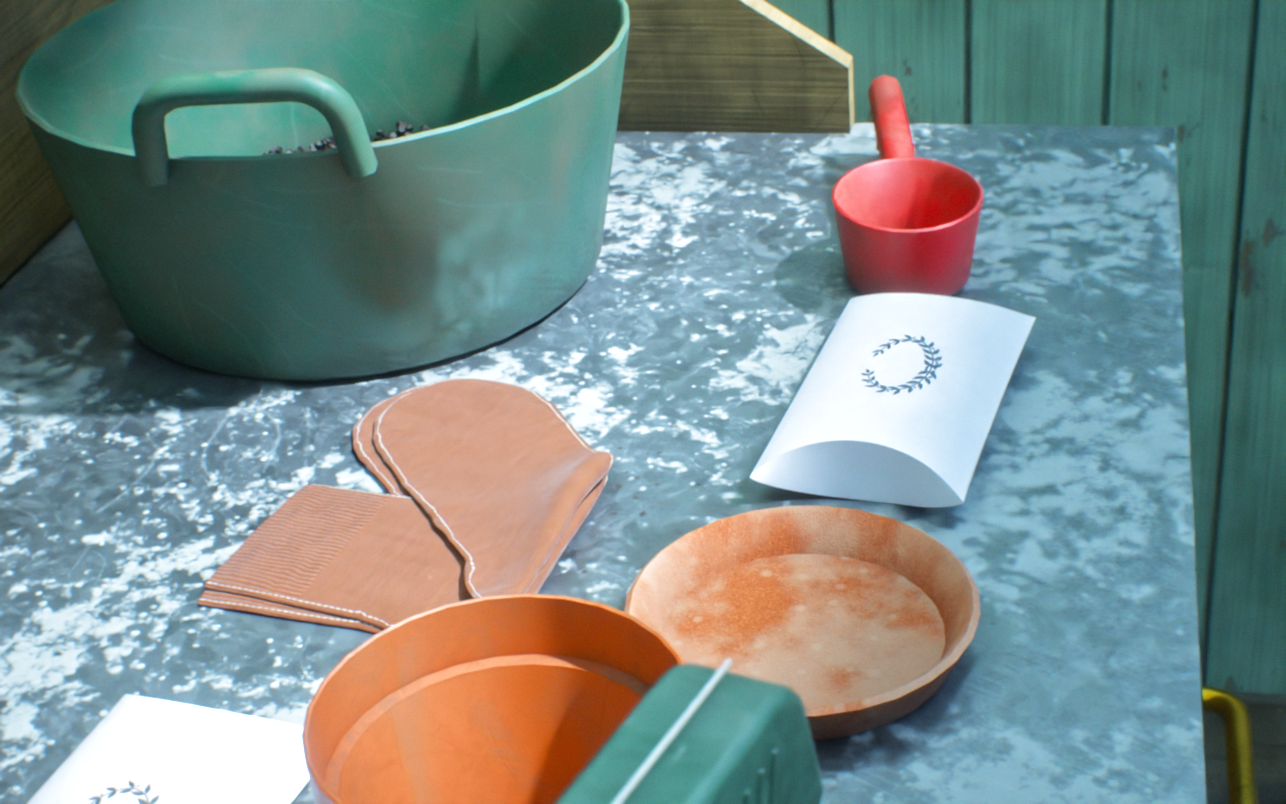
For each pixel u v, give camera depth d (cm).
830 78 113.0
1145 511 79.1
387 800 60.0
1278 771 191.7
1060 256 99.1
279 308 89.8
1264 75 166.9
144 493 85.6
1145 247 99.3
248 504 84.3
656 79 115.2
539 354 94.0
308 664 74.2
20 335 99.6
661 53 114.3
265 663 74.5
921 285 94.0
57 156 90.2
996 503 80.3
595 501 81.6
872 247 93.5
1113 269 97.5
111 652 75.7
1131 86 169.7
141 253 90.5
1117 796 64.9
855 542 76.6
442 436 87.0
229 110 109.9
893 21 171.0
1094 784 65.5
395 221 87.5
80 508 84.9
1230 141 170.4
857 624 73.0
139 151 83.9
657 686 35.9
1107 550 77.0
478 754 62.1
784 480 81.0
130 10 105.0
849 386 84.0
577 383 91.3
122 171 87.0
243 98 81.9
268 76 81.5
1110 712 68.6
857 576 75.6
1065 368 89.4
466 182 87.9
